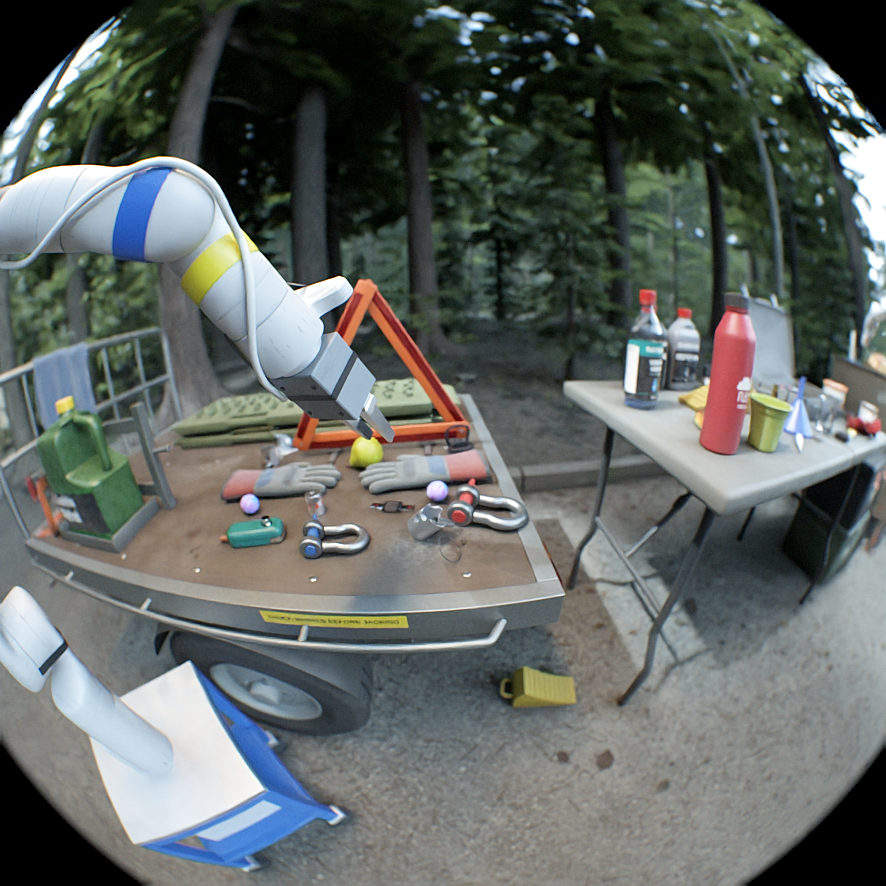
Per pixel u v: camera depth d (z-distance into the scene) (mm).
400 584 412
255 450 850
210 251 180
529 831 355
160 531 488
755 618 741
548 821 373
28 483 328
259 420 869
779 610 716
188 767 205
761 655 595
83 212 85
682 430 512
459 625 383
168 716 273
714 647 712
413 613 369
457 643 353
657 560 1160
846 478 627
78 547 388
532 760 547
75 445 380
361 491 638
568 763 517
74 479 360
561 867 235
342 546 458
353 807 426
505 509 562
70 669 129
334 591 398
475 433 891
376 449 702
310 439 783
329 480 645
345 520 549
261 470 734
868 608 406
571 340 3172
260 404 959
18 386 1818
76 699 111
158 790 138
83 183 72
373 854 302
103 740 115
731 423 387
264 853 228
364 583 414
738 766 300
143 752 162
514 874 240
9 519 1078
